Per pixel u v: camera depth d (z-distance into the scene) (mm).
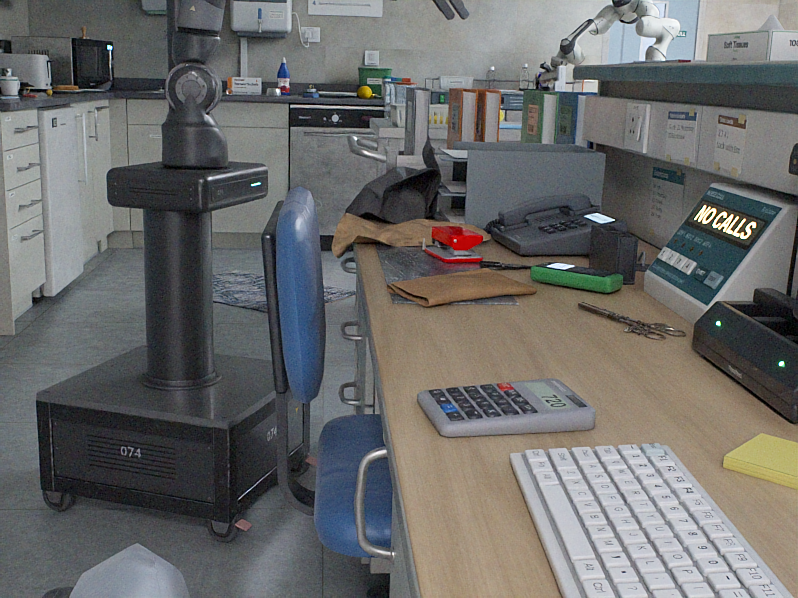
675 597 565
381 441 1579
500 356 1110
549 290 1463
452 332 1207
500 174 1966
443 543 663
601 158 1971
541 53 6221
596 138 2112
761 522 709
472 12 6132
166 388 2315
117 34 6001
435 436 858
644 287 1475
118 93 5481
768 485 775
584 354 1128
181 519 2328
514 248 1747
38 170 4175
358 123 5644
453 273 1471
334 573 2099
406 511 713
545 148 2210
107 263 5300
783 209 1217
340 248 1857
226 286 4805
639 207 1981
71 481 2290
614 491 709
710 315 1129
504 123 4293
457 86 5882
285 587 2036
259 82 5870
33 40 5436
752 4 9338
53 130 4283
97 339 3830
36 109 4135
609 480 728
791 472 775
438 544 661
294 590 2025
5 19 5512
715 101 1604
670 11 9305
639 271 1629
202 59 2180
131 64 6047
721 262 1278
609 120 2018
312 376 1288
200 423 2148
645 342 1188
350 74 6160
